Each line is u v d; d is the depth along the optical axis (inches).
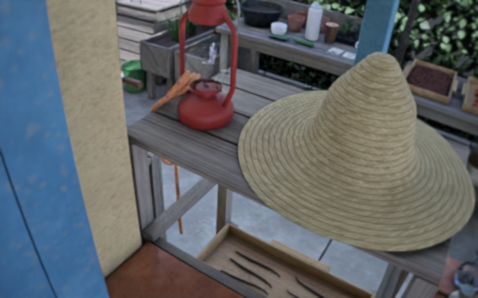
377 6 62.97
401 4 118.70
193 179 102.12
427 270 19.83
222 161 26.59
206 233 87.20
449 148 29.45
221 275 31.80
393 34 124.88
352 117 23.46
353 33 105.08
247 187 24.57
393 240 20.90
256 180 24.90
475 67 114.81
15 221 16.86
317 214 22.17
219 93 30.32
